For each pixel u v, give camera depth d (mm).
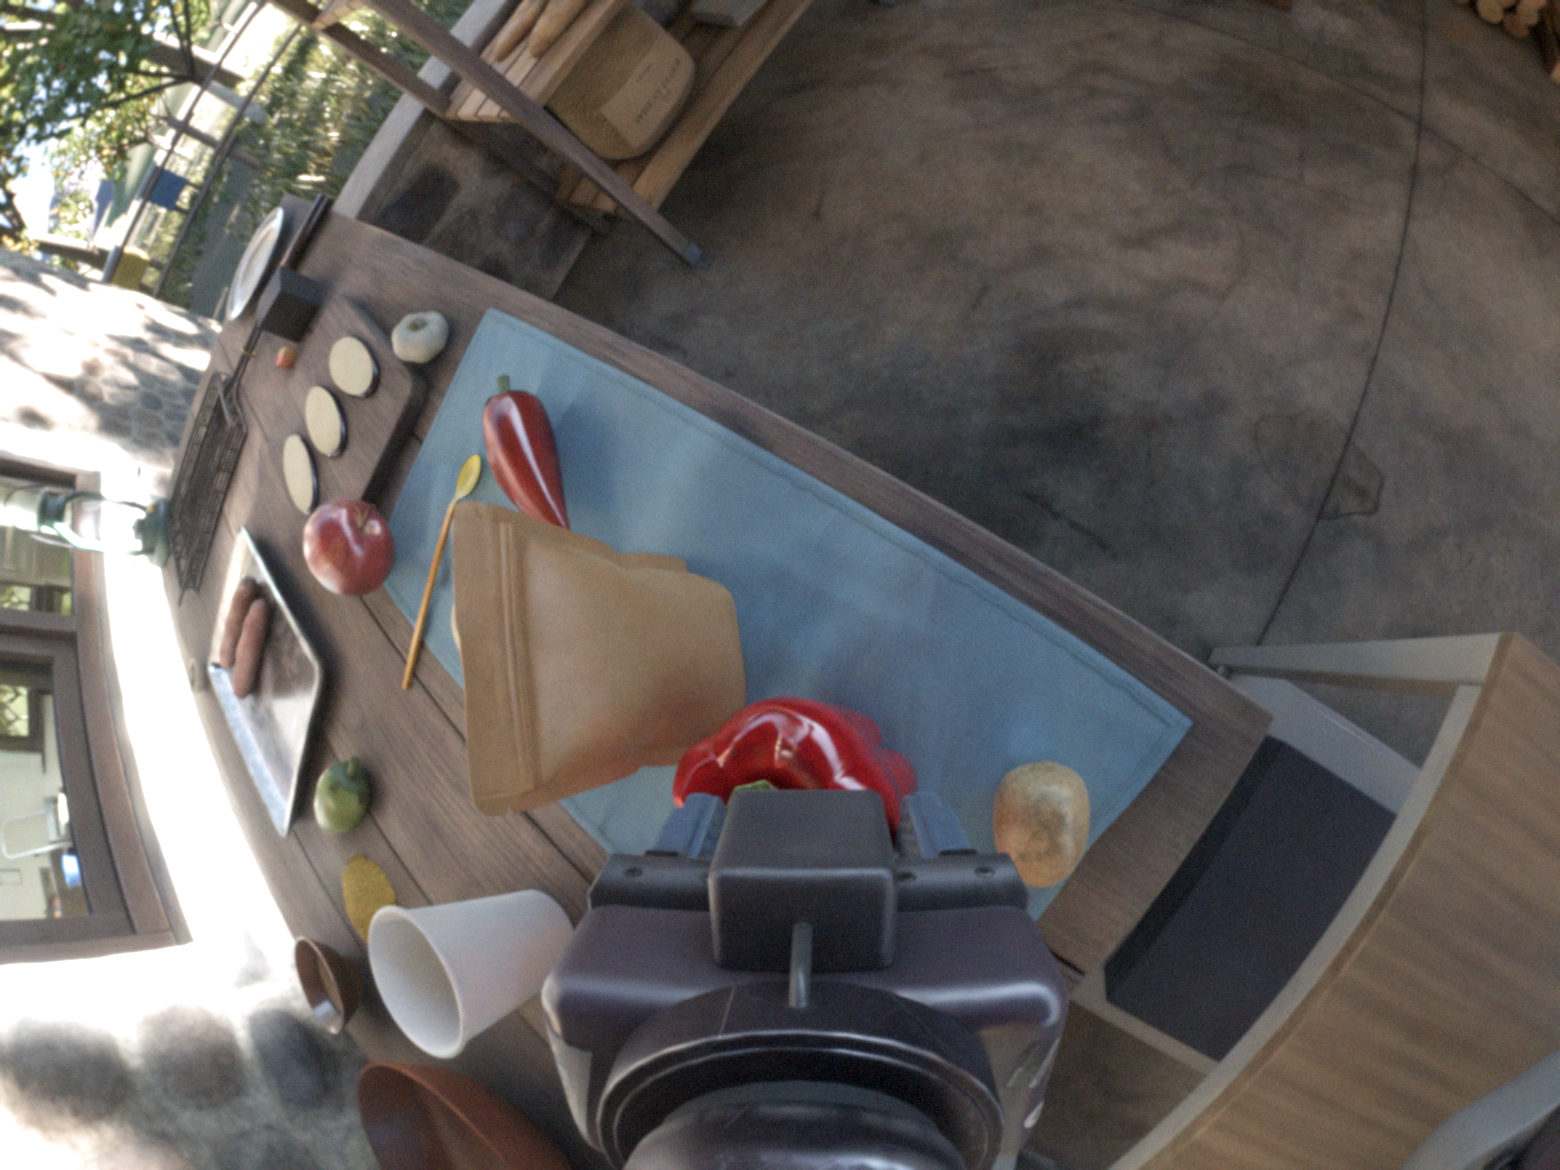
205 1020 388
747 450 338
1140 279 949
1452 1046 140
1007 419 1028
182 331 2158
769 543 330
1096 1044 819
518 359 432
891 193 1165
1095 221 990
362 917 427
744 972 101
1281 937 551
